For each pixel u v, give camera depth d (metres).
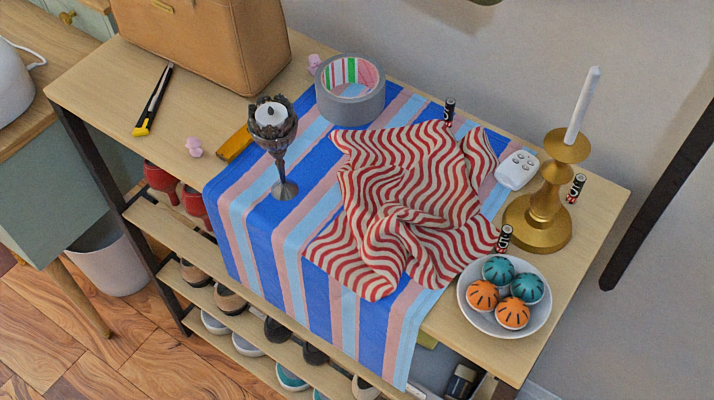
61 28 1.275
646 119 0.812
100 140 1.297
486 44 0.881
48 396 1.633
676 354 1.114
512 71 0.887
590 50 0.790
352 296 0.815
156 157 0.909
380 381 1.052
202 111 0.957
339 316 0.891
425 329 0.767
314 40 1.042
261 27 0.909
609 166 0.904
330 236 0.829
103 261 1.609
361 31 1.012
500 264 0.751
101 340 1.716
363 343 0.910
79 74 1.003
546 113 0.904
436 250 0.808
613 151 0.880
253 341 1.349
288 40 0.975
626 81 0.791
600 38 0.770
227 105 0.963
